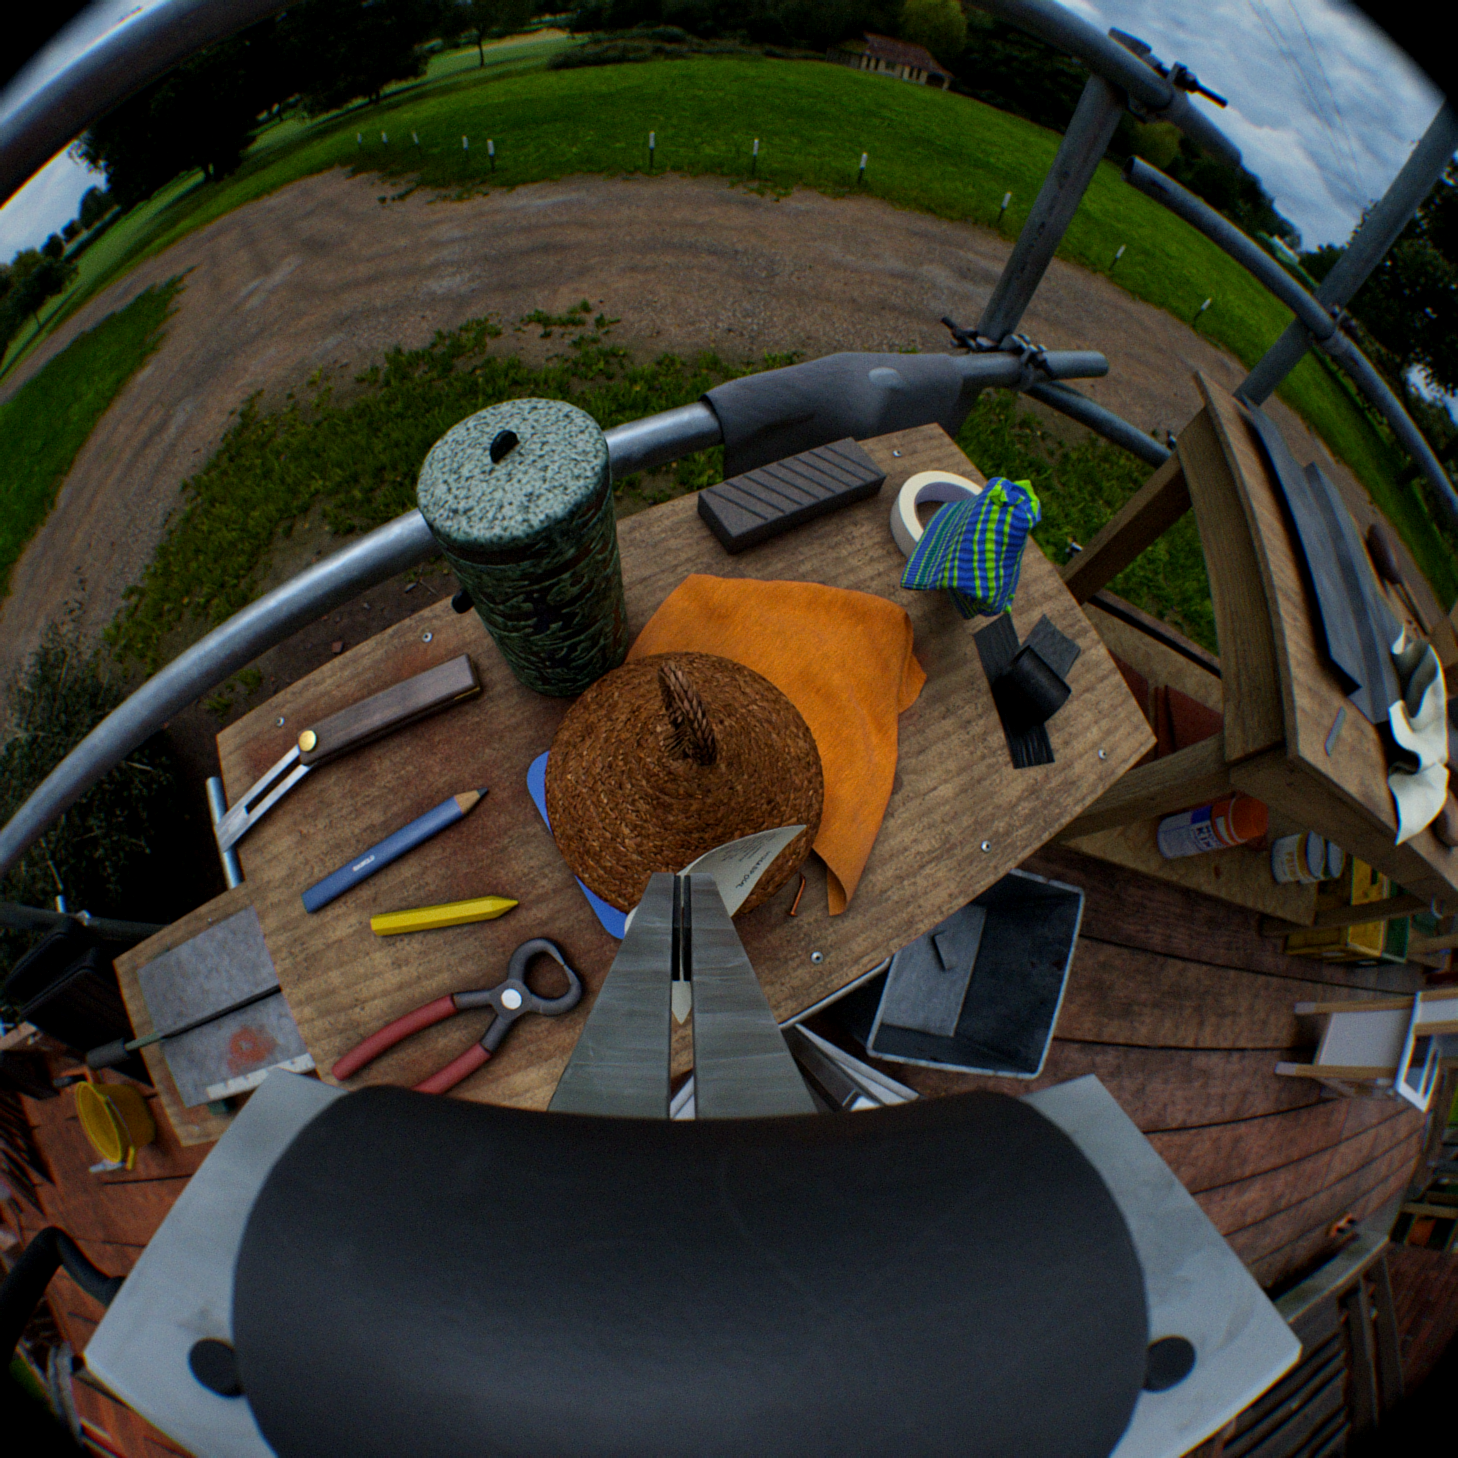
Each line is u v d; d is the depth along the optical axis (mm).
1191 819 812
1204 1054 964
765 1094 82
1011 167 10149
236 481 4047
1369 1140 764
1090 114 231
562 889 349
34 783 1560
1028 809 389
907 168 7994
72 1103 568
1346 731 337
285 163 10198
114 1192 501
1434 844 319
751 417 495
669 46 16061
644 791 235
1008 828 383
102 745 331
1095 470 4867
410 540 424
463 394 4458
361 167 7690
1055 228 401
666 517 435
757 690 292
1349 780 320
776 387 487
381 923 319
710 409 485
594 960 337
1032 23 108
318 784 351
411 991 318
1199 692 1011
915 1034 935
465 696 372
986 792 390
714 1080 86
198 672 371
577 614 294
